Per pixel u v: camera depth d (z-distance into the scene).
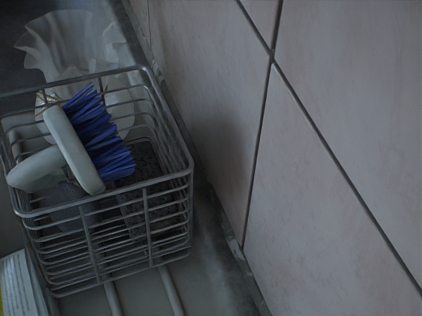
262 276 0.441
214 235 0.501
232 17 0.356
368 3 0.217
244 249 0.470
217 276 0.483
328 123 0.271
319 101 0.274
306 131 0.296
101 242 0.502
